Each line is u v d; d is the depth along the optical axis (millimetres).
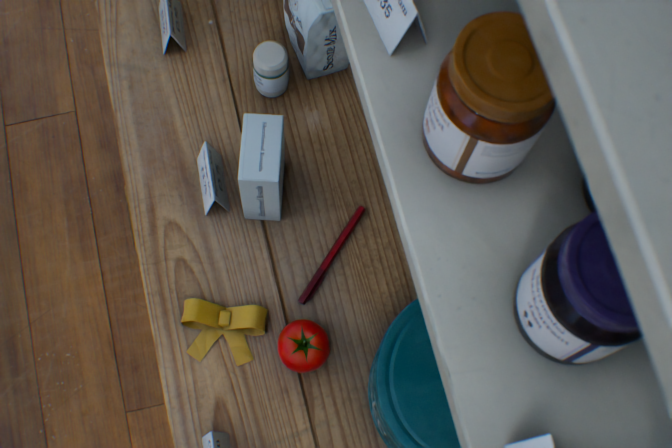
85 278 1869
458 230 546
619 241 242
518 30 479
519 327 526
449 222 547
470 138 495
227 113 1031
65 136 1985
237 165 1008
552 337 478
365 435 907
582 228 438
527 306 493
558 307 454
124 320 1841
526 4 270
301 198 997
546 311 464
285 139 1022
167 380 916
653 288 227
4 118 1993
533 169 564
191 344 931
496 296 532
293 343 892
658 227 230
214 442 854
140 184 993
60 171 1953
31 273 1866
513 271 538
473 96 463
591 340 458
